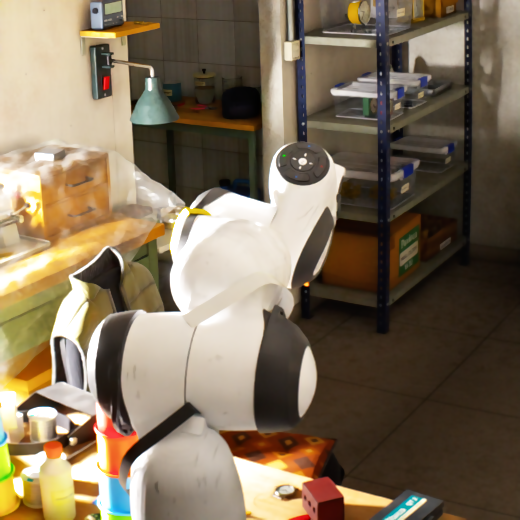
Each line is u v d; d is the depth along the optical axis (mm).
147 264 2988
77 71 3384
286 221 1366
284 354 979
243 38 4908
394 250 4447
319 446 2541
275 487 1910
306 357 995
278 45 4337
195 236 1120
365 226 4555
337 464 2528
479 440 3420
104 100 3494
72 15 3351
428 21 4608
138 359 1006
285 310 1132
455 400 3723
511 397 3695
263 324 1014
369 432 3557
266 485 1930
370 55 4964
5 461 1871
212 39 5010
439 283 4850
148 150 5342
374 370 4030
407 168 4402
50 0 3270
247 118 4617
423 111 4502
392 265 4442
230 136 4570
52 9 3279
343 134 4799
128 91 3587
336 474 2487
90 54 3428
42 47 3254
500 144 4969
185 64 5125
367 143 4995
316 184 1364
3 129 3145
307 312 4570
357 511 1815
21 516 1863
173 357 995
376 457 3386
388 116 4225
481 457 3310
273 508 1849
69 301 2437
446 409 3663
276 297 1121
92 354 1029
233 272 1054
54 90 3307
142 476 961
